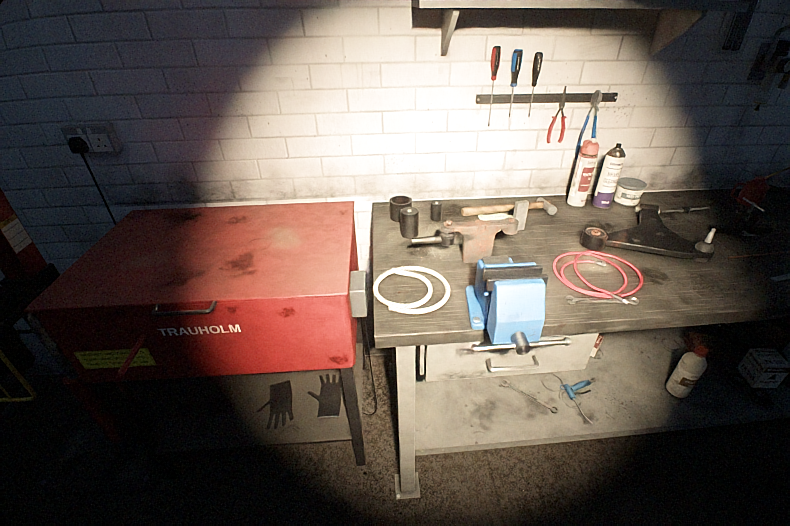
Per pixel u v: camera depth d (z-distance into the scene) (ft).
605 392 5.066
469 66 4.063
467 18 3.809
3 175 4.251
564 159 4.758
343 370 3.843
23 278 3.830
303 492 4.648
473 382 5.217
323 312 3.336
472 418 4.765
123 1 3.474
